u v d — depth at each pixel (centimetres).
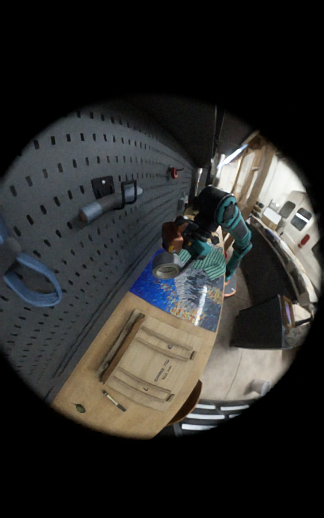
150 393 16.7
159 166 25.2
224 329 97.5
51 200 7.5
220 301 41.2
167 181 36.3
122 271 36.0
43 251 9.4
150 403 13.2
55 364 11.5
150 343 31.2
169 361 25.9
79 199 11.7
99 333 34.0
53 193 7.2
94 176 11.4
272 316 38.9
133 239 34.1
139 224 33.3
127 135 9.2
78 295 19.6
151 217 39.2
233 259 58.8
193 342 30.0
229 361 64.8
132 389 17.4
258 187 59.9
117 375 21.6
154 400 14.0
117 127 6.3
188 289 47.1
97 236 19.5
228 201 12.3
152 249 57.0
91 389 15.3
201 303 41.9
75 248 15.4
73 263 16.0
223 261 57.8
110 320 38.4
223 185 284.6
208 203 15.6
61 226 11.0
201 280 49.9
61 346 15.0
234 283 98.2
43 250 9.4
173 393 16.1
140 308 42.4
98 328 32.9
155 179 27.9
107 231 21.6
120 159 13.0
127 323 36.4
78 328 21.6
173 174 31.6
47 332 11.2
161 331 34.2
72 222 12.6
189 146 27.4
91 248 19.2
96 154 8.5
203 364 23.9
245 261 146.5
